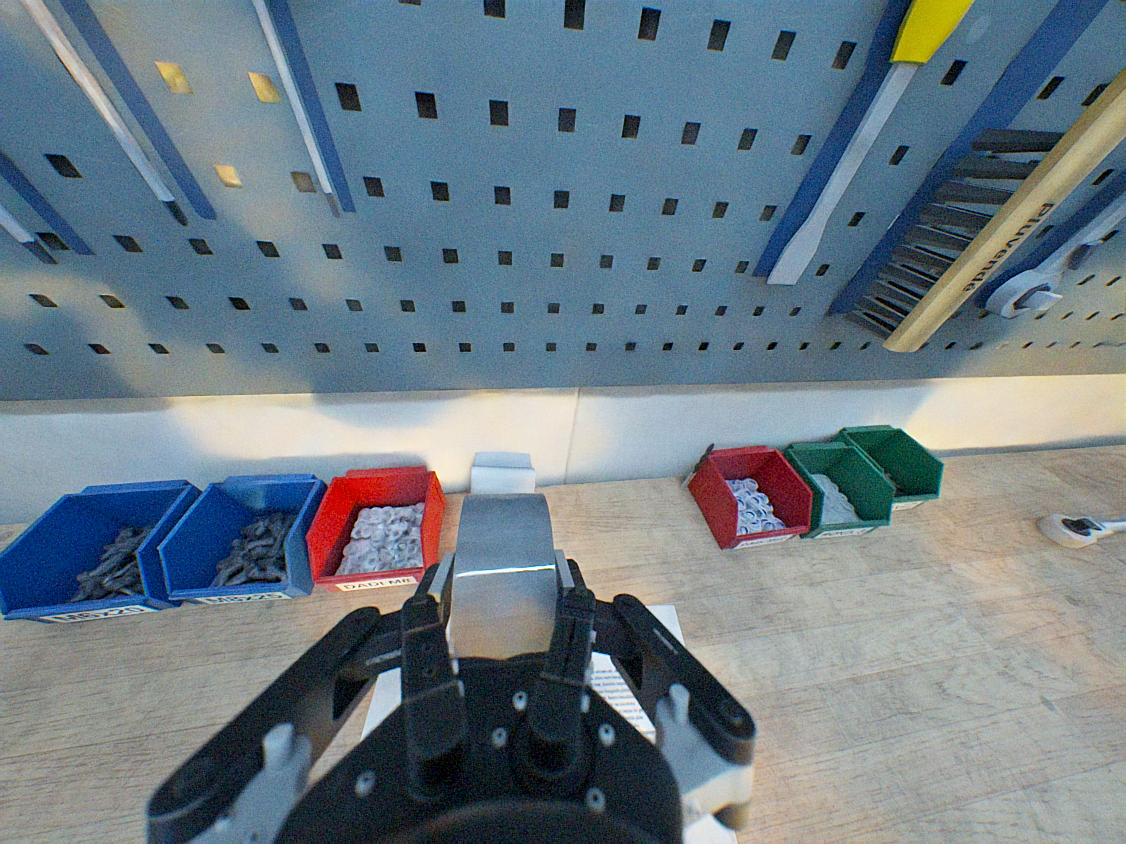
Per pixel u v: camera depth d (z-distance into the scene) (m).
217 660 0.280
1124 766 0.278
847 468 0.442
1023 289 0.275
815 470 0.470
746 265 0.264
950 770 0.267
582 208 0.205
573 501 0.422
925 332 0.235
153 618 0.298
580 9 0.156
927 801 0.253
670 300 0.262
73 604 0.270
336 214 0.175
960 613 0.359
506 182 0.190
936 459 0.431
